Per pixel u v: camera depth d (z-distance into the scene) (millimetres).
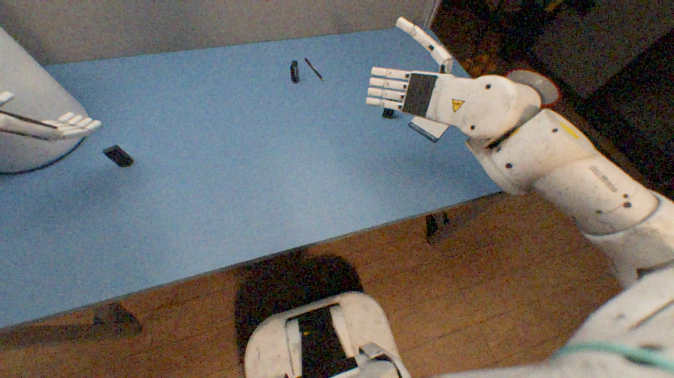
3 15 696
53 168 639
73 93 770
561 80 2112
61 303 493
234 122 753
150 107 762
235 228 591
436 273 1330
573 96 2054
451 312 1240
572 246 1456
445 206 657
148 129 720
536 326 1232
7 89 511
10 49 517
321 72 895
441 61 410
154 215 594
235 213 609
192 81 830
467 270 1348
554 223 1524
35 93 559
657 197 297
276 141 727
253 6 853
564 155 284
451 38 2481
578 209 302
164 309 1168
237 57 907
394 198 658
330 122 778
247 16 874
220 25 873
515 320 1240
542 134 292
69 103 646
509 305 1273
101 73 822
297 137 740
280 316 856
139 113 747
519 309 1266
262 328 834
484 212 969
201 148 698
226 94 810
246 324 1159
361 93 853
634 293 148
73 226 569
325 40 995
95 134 699
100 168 647
